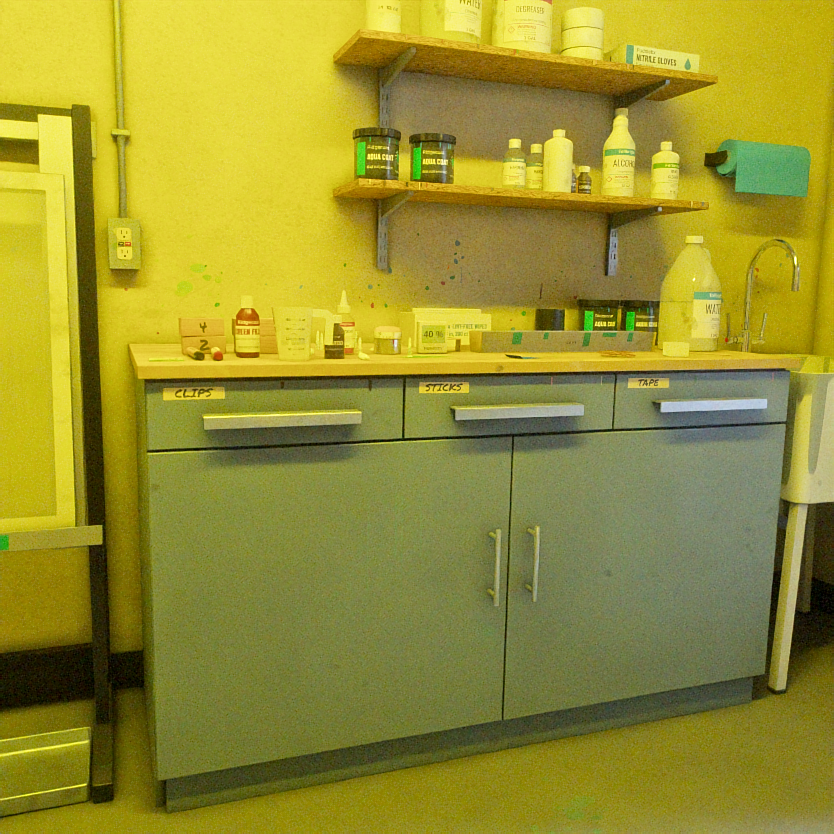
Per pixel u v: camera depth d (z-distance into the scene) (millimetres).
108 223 1956
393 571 1730
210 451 1563
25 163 1917
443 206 2283
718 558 2027
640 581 1955
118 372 2053
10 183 1791
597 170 2430
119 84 1939
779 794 1761
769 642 2541
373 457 1678
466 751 1878
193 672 1614
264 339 1804
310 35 2095
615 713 2010
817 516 2816
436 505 1742
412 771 1820
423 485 1725
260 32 2053
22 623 2061
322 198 2165
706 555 2013
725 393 1961
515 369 1745
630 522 1921
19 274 1793
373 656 1743
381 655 1749
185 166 2038
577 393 1821
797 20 2596
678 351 1958
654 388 1890
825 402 2077
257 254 2128
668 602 1993
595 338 2065
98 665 1892
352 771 1786
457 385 1719
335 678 1720
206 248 2083
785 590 2177
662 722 2050
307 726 1714
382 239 2220
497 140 2309
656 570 1967
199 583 1592
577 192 2280
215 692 1635
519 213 2364
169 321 2077
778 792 1768
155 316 2064
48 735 1872
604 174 2282
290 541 1643
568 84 2276
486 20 2248
